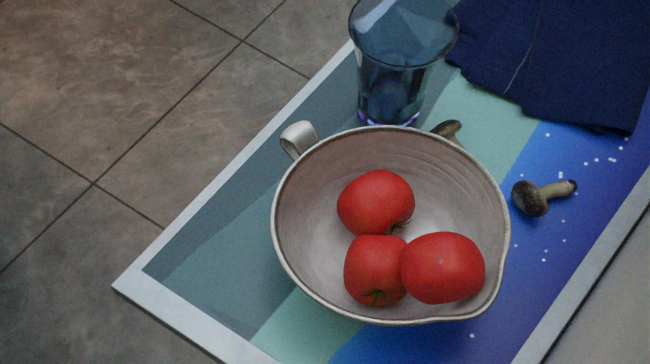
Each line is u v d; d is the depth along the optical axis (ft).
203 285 2.488
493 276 2.228
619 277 2.097
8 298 5.912
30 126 6.540
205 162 6.447
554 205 2.644
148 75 6.786
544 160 2.716
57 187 6.312
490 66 2.828
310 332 2.434
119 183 6.343
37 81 6.727
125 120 6.591
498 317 2.473
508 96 2.798
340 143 2.400
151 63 6.839
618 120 2.721
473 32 2.897
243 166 2.671
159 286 2.486
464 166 2.391
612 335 1.537
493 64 2.831
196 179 6.379
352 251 2.308
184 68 6.828
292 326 2.441
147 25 7.009
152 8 7.089
